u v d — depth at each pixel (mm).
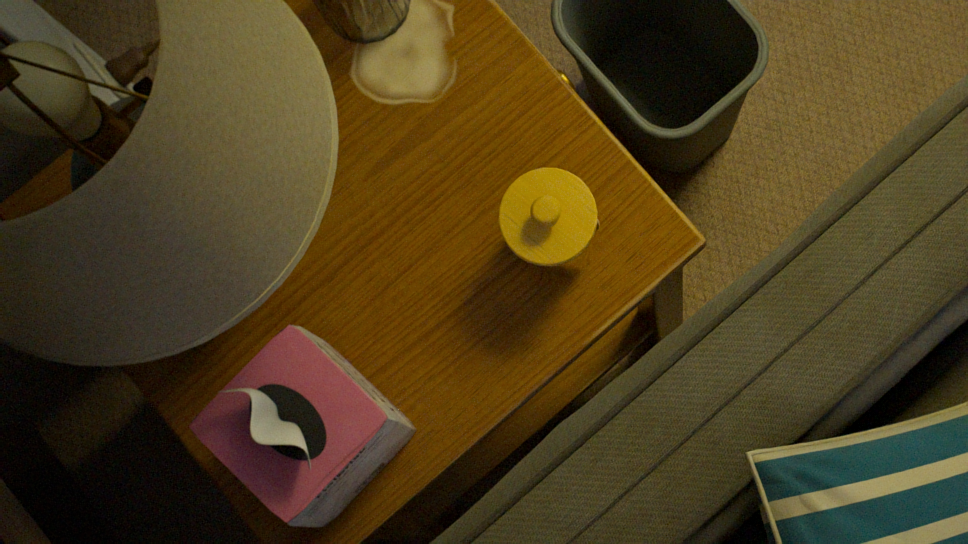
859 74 1923
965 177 1258
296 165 968
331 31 1304
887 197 1261
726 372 1227
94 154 888
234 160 901
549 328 1254
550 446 1253
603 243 1268
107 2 1942
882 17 1938
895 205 1256
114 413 1841
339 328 1254
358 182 1278
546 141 1285
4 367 1851
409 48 1301
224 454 1111
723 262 1876
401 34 1303
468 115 1290
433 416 1240
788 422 1228
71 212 814
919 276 1244
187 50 844
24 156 1305
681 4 1804
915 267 1244
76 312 911
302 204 985
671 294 1482
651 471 1210
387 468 1232
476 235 1269
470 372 1247
